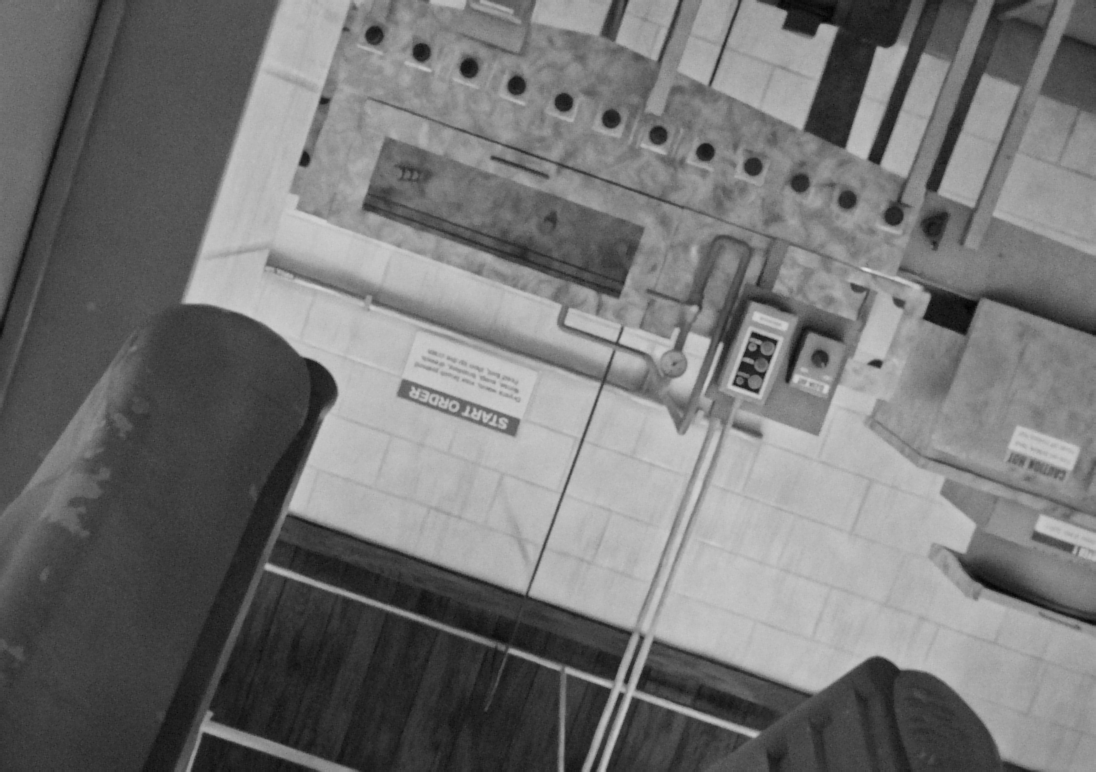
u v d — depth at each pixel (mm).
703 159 3780
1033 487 3844
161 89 1536
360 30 3786
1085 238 5303
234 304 1865
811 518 5448
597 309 3855
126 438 89
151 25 1528
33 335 1570
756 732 5517
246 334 98
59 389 1576
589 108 3797
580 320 5378
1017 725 5526
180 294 1561
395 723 5619
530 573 5496
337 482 5470
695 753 5607
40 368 1574
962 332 4470
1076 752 5533
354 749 5635
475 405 5420
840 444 5412
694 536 5465
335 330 5402
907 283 5336
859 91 4427
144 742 77
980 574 4133
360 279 5376
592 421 5422
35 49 1395
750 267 4449
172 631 82
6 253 1503
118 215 1552
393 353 5407
